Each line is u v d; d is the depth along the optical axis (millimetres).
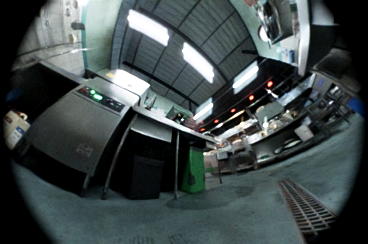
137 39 1424
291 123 830
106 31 537
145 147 909
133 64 2097
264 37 431
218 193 534
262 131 1534
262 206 145
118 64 1670
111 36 730
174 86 3081
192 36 1534
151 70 2416
